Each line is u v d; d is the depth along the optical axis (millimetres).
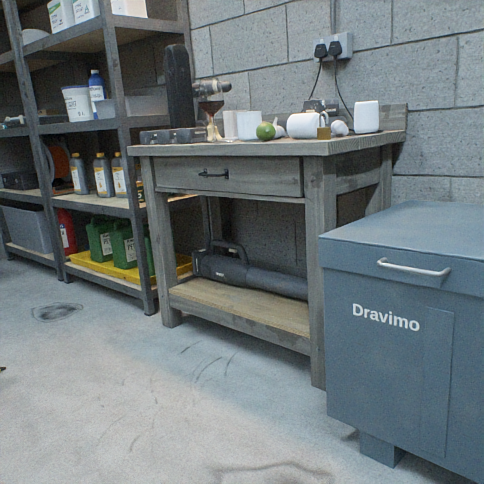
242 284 1960
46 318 2334
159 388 1639
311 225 1404
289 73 1890
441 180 1584
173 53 1838
